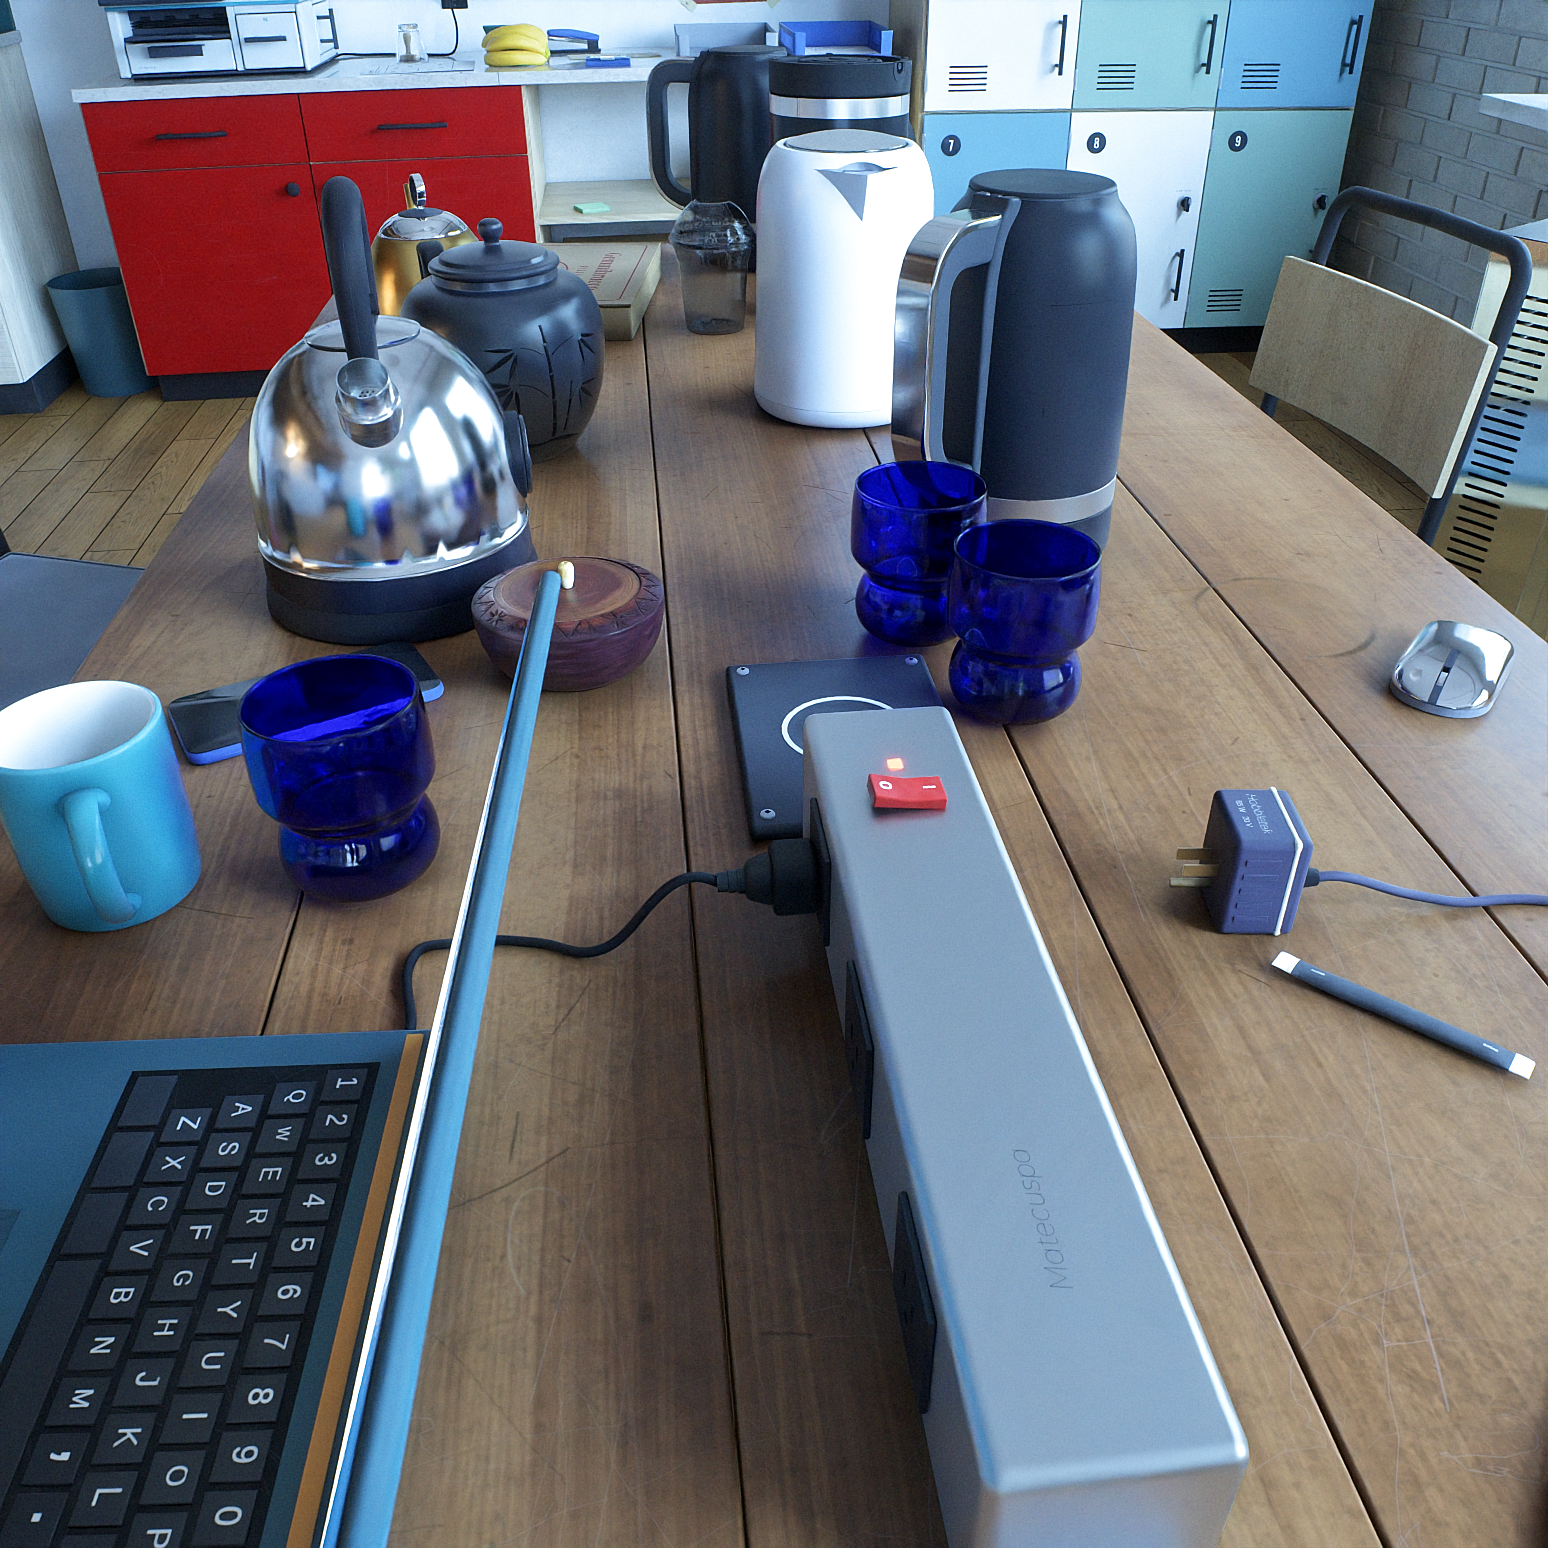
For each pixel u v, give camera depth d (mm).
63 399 3683
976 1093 439
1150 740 763
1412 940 617
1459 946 613
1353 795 715
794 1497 405
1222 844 612
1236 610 898
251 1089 522
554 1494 406
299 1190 480
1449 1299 459
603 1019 579
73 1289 445
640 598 801
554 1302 463
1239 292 3772
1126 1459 335
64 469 3224
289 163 3305
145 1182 483
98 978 603
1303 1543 390
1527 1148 514
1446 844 678
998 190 828
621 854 678
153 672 840
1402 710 788
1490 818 697
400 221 1204
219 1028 576
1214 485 1085
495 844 302
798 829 683
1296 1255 475
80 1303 440
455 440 832
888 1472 411
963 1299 374
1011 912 516
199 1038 546
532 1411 429
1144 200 3604
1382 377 1566
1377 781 729
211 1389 416
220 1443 400
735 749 759
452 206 3386
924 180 1116
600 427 1212
